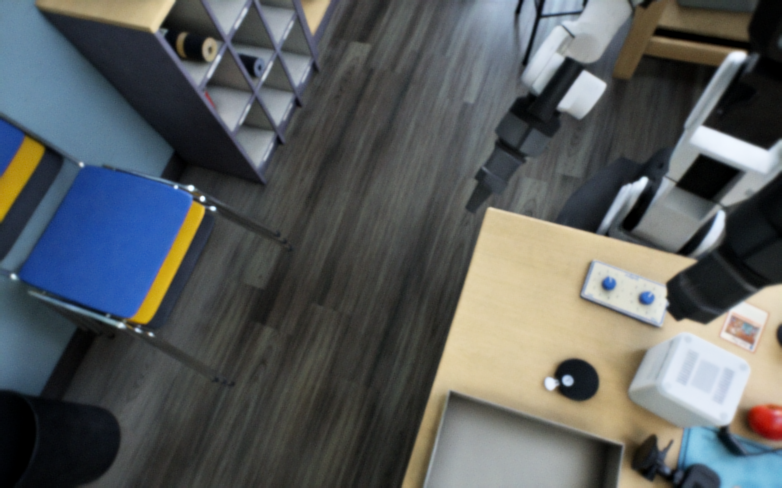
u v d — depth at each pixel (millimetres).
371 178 1986
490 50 2141
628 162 1677
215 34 1532
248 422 1696
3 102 1351
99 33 1369
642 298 917
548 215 1825
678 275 493
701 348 760
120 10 1290
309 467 1616
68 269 1329
